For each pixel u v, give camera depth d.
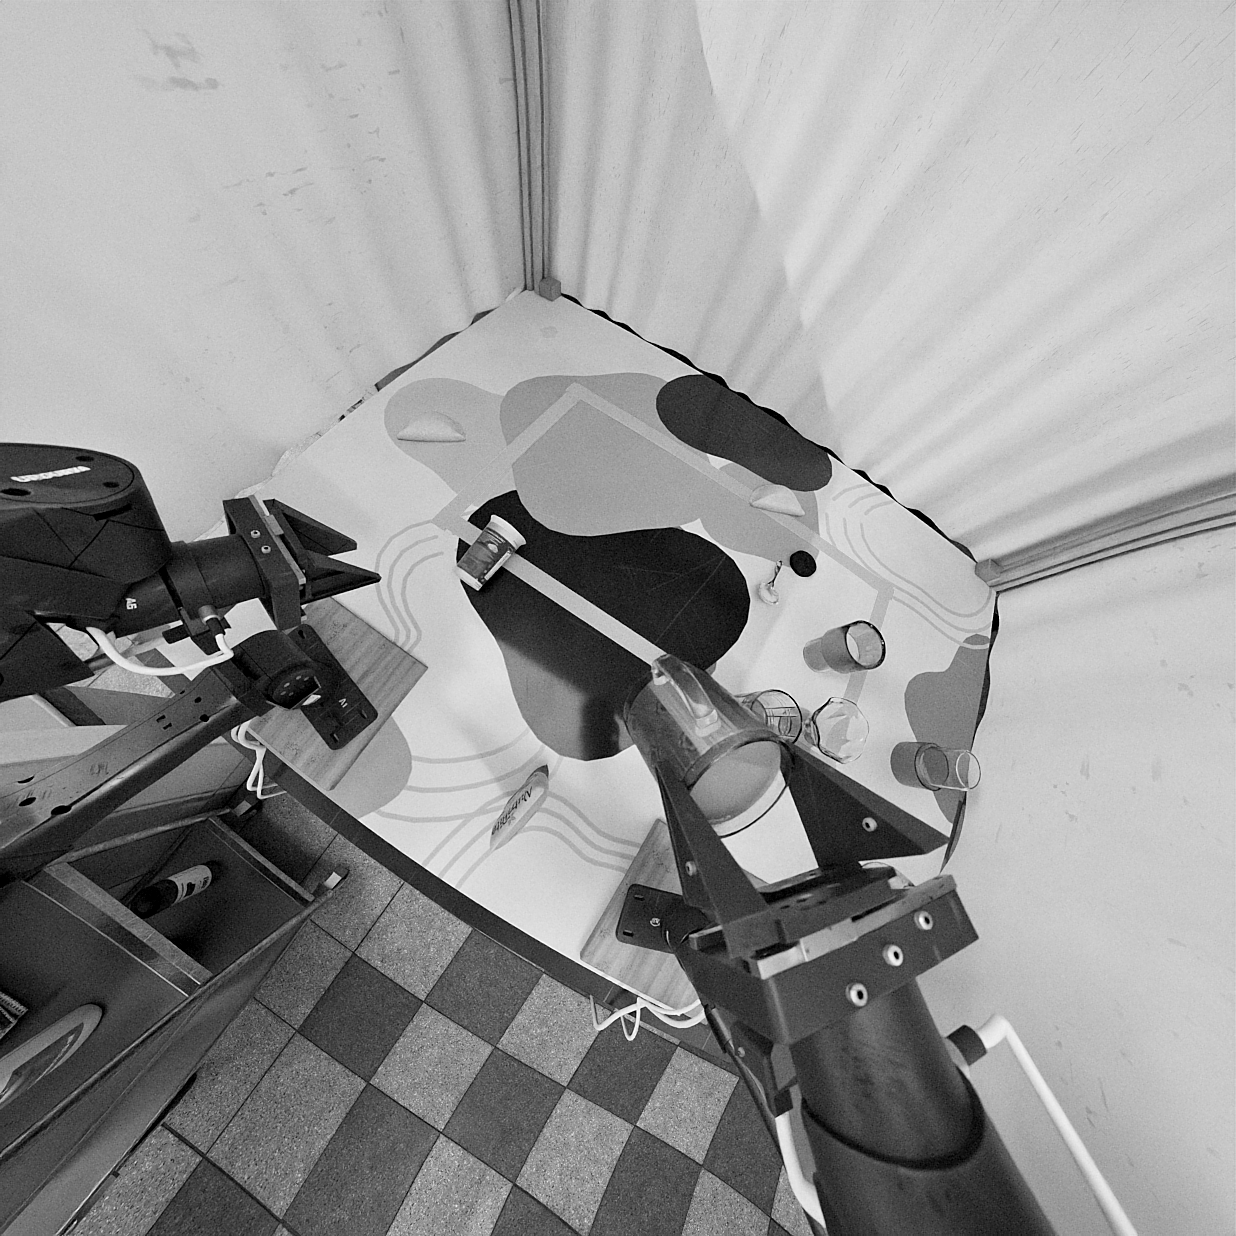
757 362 0.727
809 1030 0.088
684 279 0.659
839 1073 0.093
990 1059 0.372
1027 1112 0.340
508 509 0.615
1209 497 0.447
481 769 0.489
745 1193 0.987
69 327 0.295
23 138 0.252
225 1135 0.851
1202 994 0.300
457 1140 0.919
